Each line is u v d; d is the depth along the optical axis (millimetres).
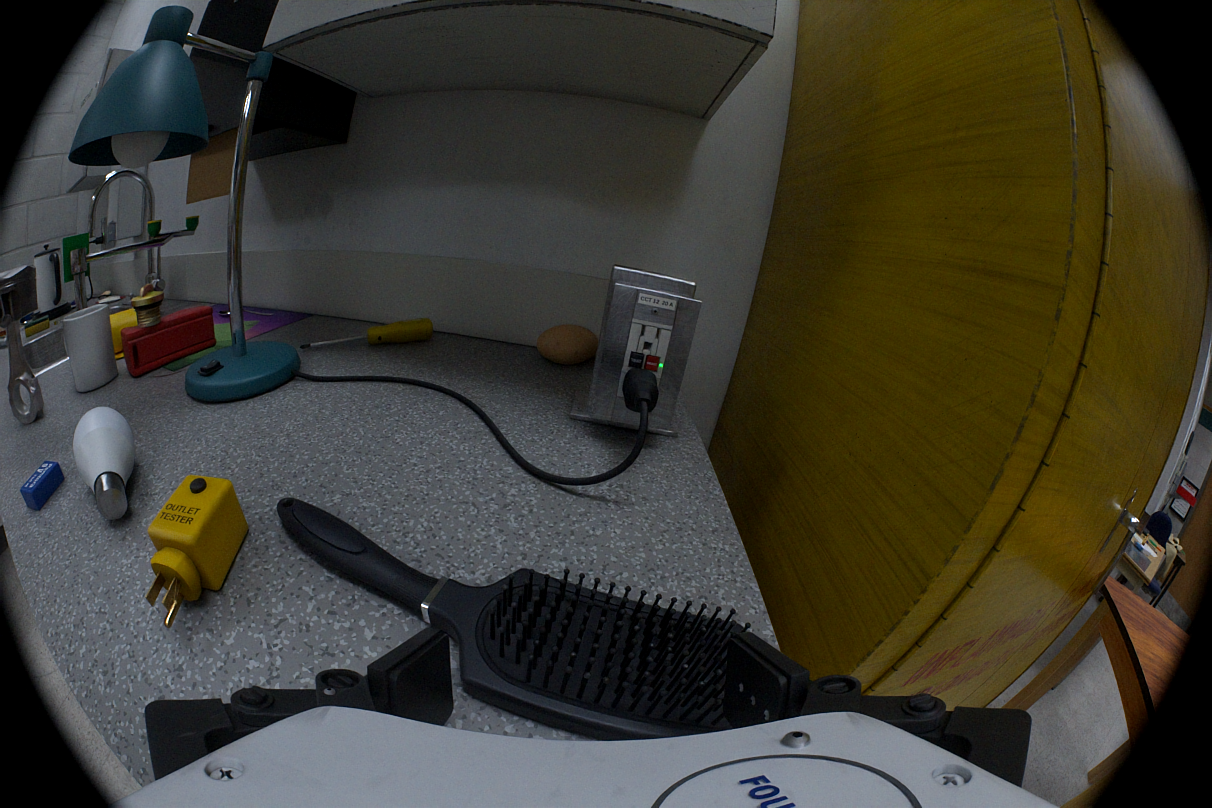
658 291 302
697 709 116
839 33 250
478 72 359
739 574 212
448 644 96
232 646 89
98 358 163
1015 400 116
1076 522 144
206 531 106
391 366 407
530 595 156
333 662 109
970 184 138
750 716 74
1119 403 98
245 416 241
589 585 190
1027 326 108
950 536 147
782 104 417
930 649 189
